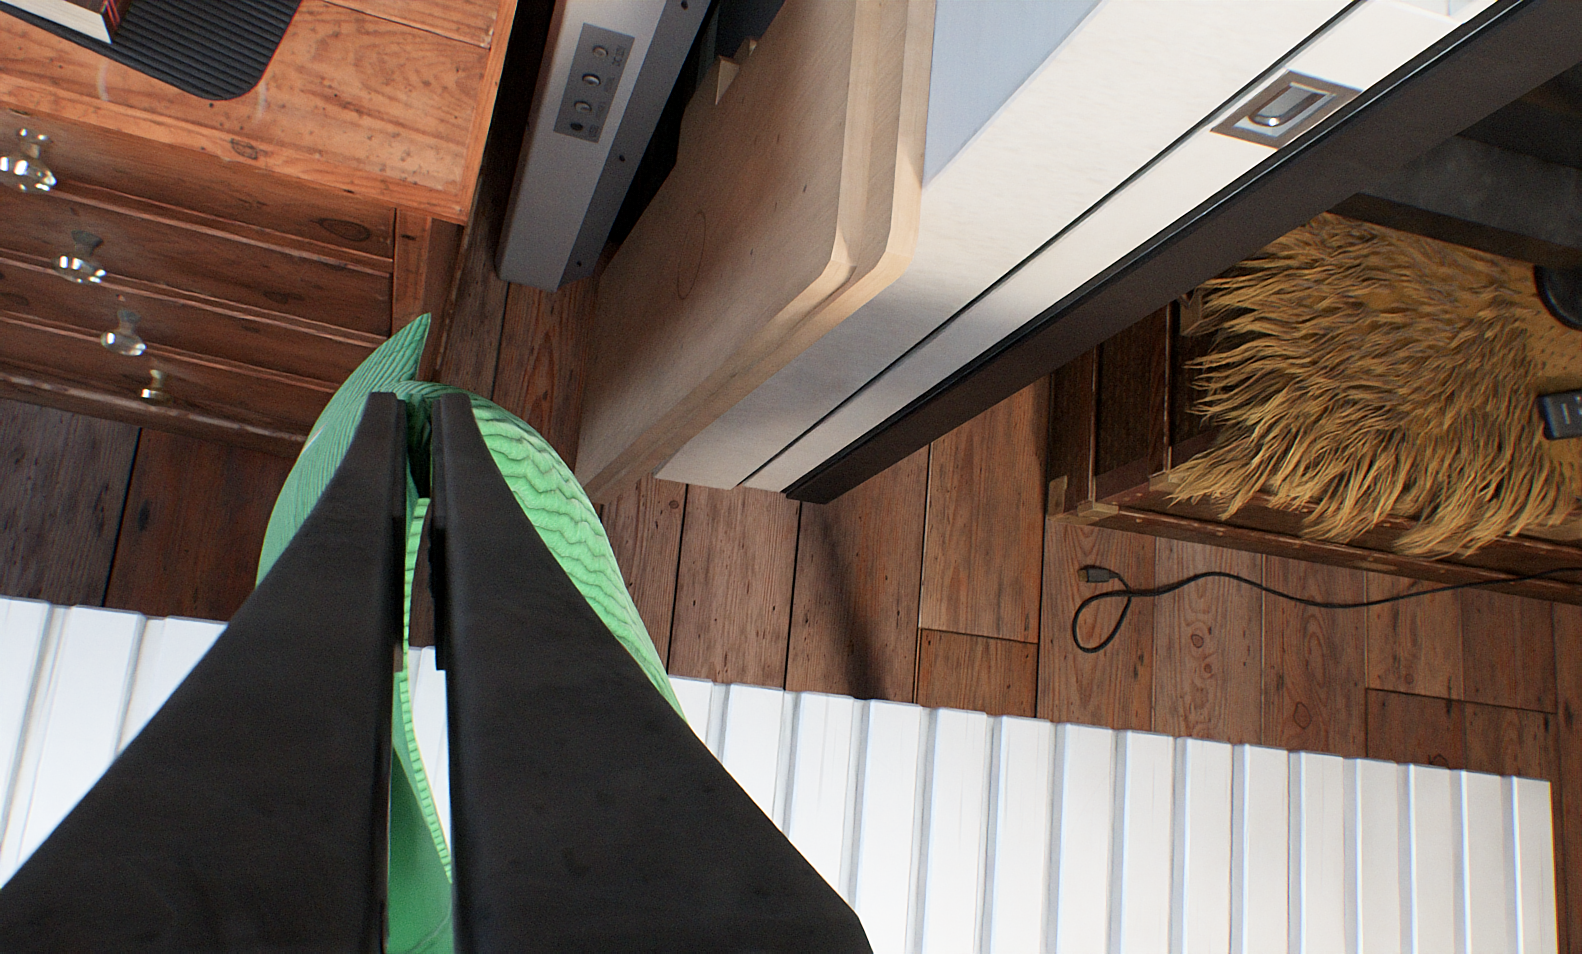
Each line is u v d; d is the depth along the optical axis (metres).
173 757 0.090
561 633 0.113
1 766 0.491
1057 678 1.622
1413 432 1.250
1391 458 1.226
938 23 0.792
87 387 1.276
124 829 0.083
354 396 0.384
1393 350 1.264
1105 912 0.612
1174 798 0.648
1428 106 0.634
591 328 1.531
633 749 0.097
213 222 0.846
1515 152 1.207
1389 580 1.802
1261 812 0.648
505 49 0.762
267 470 1.393
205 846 0.082
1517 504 1.283
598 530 0.248
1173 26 0.590
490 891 0.082
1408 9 0.571
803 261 0.843
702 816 0.090
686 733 0.100
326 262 0.885
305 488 0.272
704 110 1.180
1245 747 0.654
